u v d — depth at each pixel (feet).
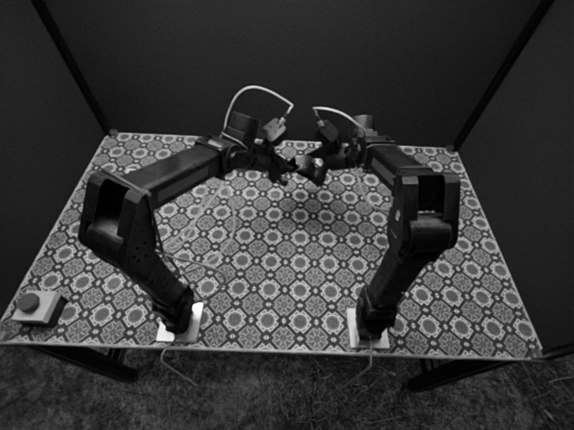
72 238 2.841
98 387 4.272
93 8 2.633
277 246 2.880
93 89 3.255
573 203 2.223
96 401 4.175
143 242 1.398
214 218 3.037
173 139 3.686
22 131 2.517
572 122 2.257
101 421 4.047
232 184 3.306
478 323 2.530
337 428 4.107
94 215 1.346
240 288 2.624
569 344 2.143
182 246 2.839
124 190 1.326
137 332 2.381
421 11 2.595
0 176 2.339
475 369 2.944
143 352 4.557
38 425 3.996
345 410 4.231
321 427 4.106
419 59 2.922
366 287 2.144
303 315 2.510
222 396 4.269
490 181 3.129
